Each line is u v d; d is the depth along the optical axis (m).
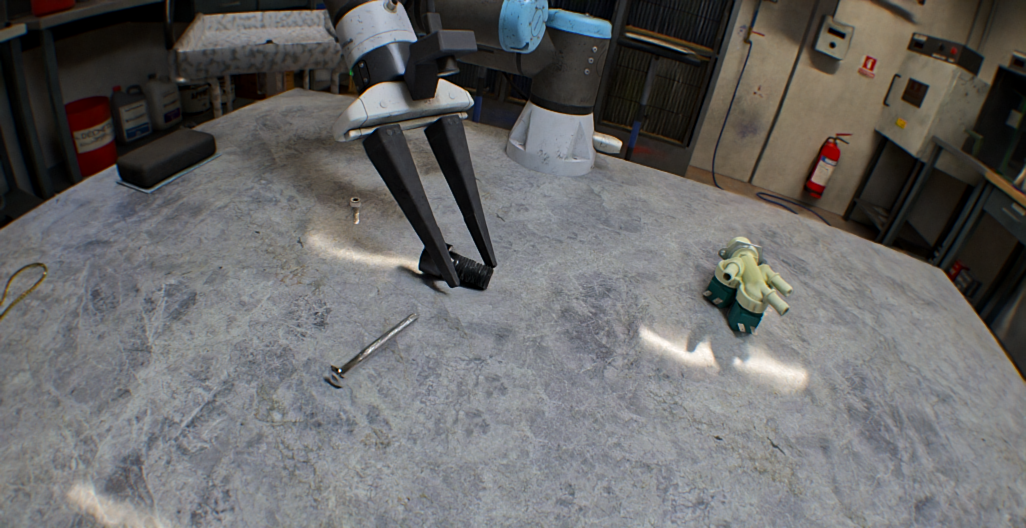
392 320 0.337
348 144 0.588
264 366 0.278
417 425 0.267
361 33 0.325
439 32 0.288
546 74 0.557
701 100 2.632
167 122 2.011
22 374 0.212
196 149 0.468
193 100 2.147
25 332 0.238
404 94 0.338
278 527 0.197
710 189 0.679
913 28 2.255
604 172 0.649
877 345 0.414
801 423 0.312
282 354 0.289
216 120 0.605
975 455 0.295
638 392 0.318
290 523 0.201
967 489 0.263
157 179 0.423
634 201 0.585
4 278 0.270
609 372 0.331
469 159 0.383
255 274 0.348
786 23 2.531
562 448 0.271
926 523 0.239
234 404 0.249
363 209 0.458
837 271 0.537
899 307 0.492
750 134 2.998
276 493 0.212
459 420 0.276
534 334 0.351
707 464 0.274
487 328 0.348
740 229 0.579
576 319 0.374
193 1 1.613
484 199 0.517
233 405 0.248
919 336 0.444
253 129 0.591
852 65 2.533
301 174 0.500
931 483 0.269
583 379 0.321
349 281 0.364
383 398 0.278
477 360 0.320
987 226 2.007
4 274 0.273
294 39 1.622
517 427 0.279
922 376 0.382
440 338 0.331
